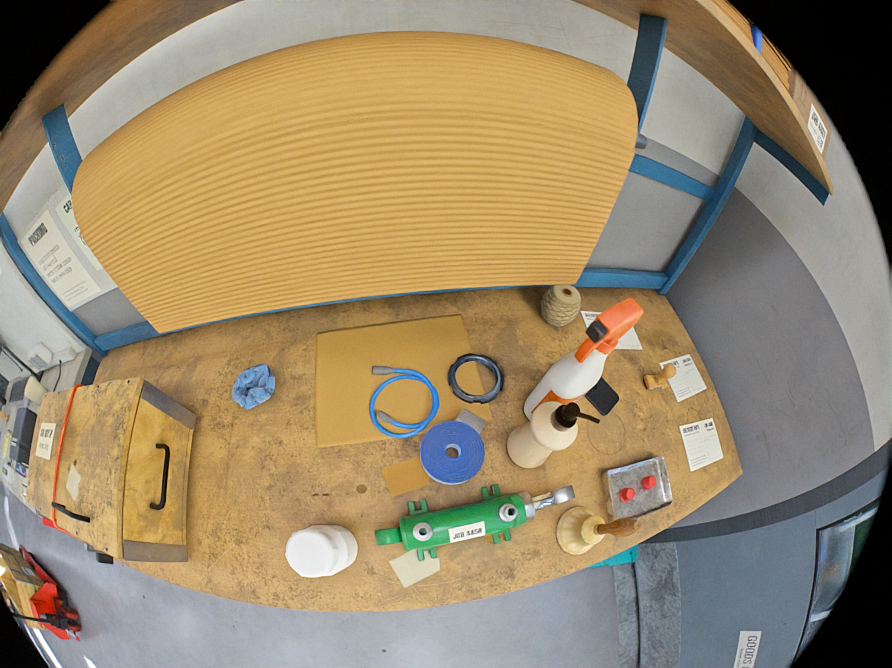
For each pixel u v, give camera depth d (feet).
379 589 1.135
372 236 0.821
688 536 1.945
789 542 0.689
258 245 0.764
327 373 1.738
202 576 1.058
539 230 0.853
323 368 1.755
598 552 1.179
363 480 1.422
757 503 1.139
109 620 1.798
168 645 2.078
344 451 1.499
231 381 1.702
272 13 0.436
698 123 0.807
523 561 1.196
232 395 1.578
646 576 2.804
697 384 1.679
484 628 2.940
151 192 0.487
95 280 1.201
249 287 0.899
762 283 1.155
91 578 2.206
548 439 1.110
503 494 1.382
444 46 0.406
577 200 0.747
